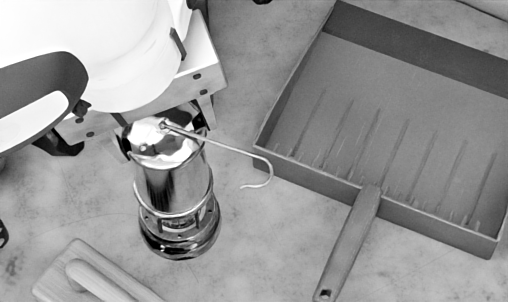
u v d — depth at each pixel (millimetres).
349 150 1166
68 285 1044
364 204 1085
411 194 1143
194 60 814
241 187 932
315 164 1159
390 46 1215
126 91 748
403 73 1203
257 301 1100
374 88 1196
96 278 994
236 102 1195
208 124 958
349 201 1133
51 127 700
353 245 1063
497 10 1232
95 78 724
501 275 1110
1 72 647
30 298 1104
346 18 1234
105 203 1147
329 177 1106
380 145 1168
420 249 1122
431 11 1241
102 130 854
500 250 1121
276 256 1120
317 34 1211
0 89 649
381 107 1186
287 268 1115
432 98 1190
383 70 1205
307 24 1236
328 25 1227
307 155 1164
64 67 663
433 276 1110
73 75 675
